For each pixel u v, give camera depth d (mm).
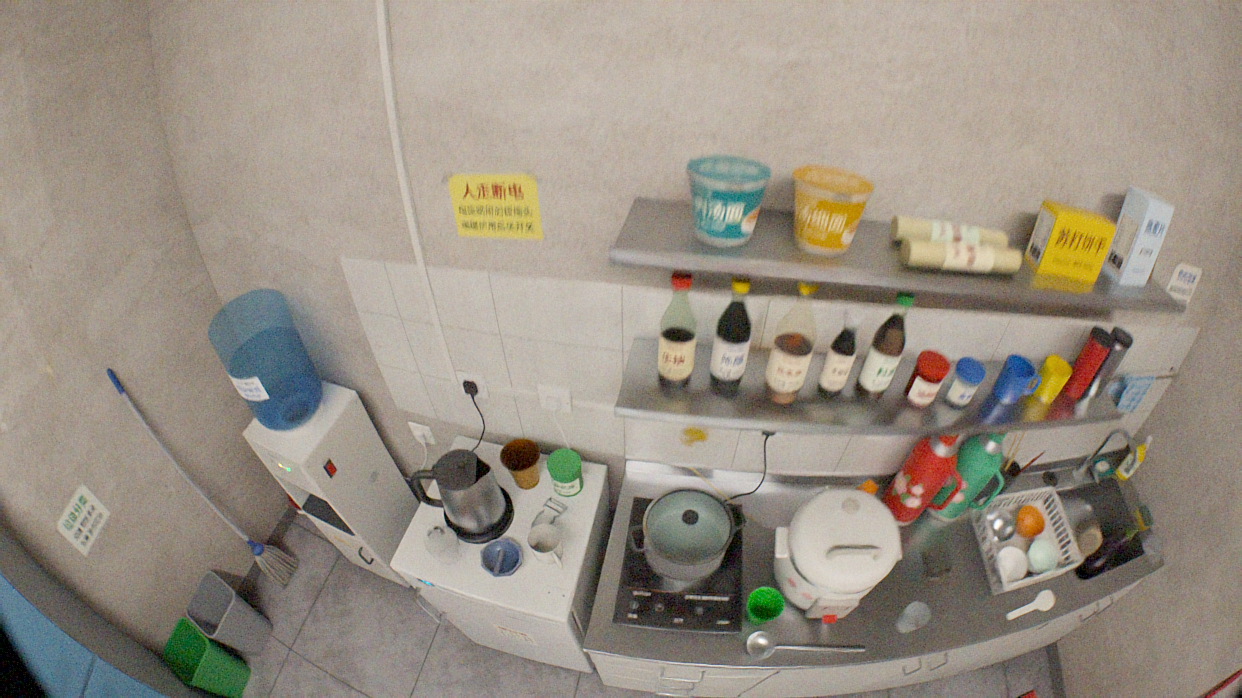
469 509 917
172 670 504
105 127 681
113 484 660
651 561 935
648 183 828
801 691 967
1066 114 596
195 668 643
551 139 813
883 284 598
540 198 876
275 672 906
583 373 1083
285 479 1105
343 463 1166
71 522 400
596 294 959
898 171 734
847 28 633
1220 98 400
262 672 875
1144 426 908
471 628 1098
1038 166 662
